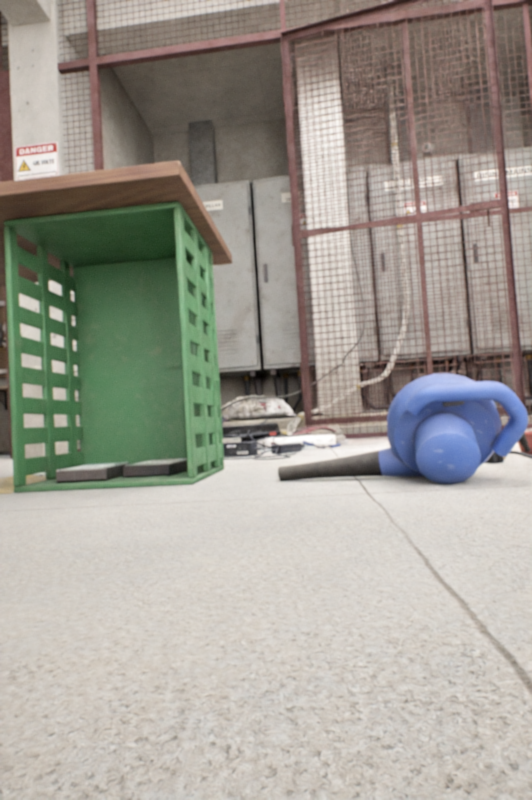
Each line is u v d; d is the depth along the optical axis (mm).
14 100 2826
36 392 2744
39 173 2788
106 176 886
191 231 1082
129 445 1249
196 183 4294
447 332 3698
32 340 1068
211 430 1125
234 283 3899
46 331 1121
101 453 1256
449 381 761
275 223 3879
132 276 1265
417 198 2567
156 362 1249
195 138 4310
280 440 2022
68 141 2880
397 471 834
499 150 2336
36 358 2752
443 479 731
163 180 888
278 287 3857
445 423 733
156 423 1243
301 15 2881
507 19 3396
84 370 1270
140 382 1252
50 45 2814
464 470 718
